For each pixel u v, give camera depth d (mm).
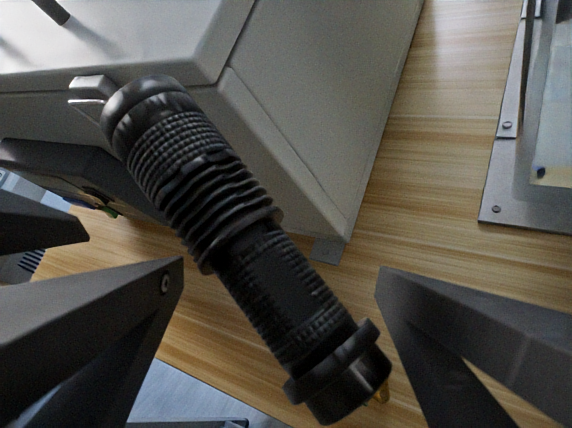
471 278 304
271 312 87
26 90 280
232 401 1169
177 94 103
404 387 293
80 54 227
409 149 376
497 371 60
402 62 413
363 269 345
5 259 1788
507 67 367
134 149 98
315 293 89
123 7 228
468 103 369
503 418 73
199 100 205
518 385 56
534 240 297
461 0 425
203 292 410
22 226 94
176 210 98
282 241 94
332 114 293
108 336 64
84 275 72
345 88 306
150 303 82
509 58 370
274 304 87
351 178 342
